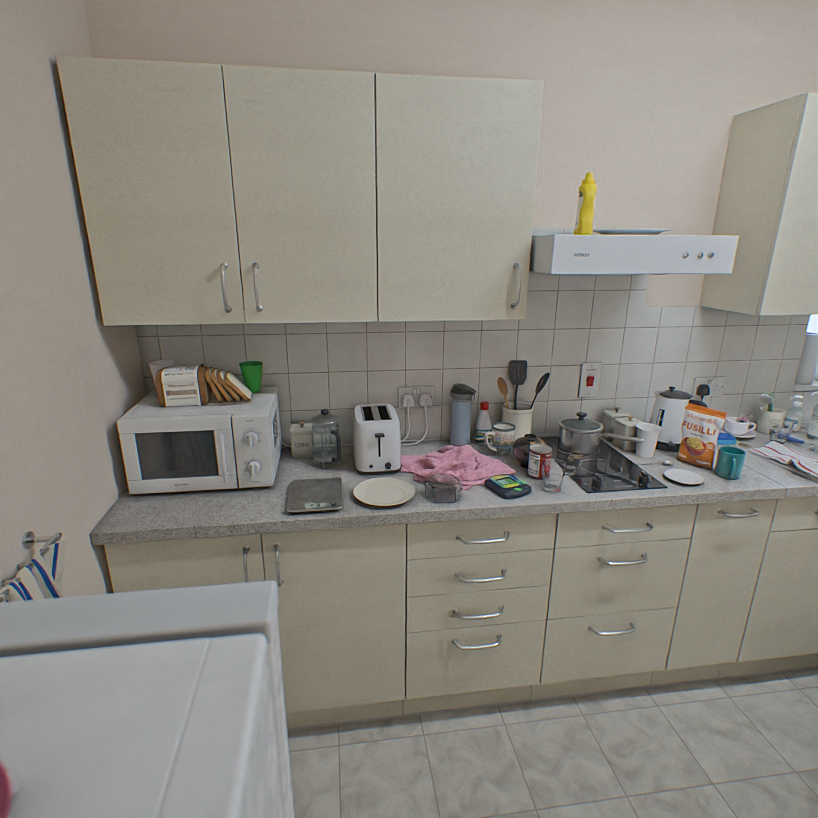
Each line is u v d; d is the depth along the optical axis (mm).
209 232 1530
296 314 1637
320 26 1682
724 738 1882
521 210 1636
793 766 1784
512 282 1703
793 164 1714
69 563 1360
